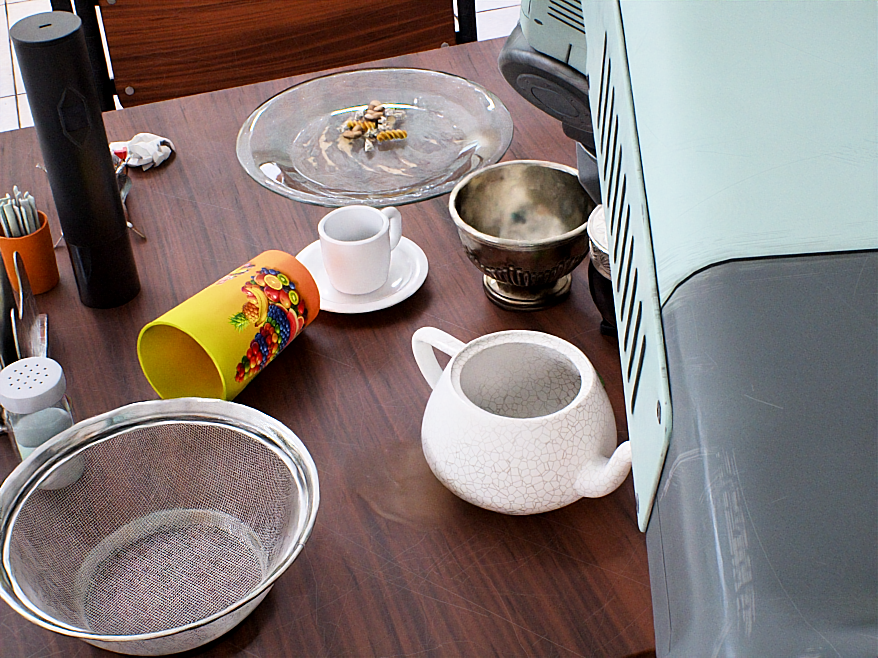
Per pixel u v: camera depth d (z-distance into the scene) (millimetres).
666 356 229
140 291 1100
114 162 1188
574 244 1001
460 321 1047
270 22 1509
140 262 1133
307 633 812
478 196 1072
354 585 840
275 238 1152
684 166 236
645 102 248
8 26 3313
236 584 846
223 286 974
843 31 246
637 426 264
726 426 213
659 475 240
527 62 636
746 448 210
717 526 208
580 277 1085
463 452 845
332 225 1078
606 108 285
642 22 255
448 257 1116
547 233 1084
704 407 217
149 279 1113
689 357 222
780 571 200
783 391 214
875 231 226
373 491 905
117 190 1042
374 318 1056
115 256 1059
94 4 1468
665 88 245
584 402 843
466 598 828
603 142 295
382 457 931
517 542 862
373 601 829
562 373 929
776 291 222
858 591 198
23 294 1005
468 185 1058
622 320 280
